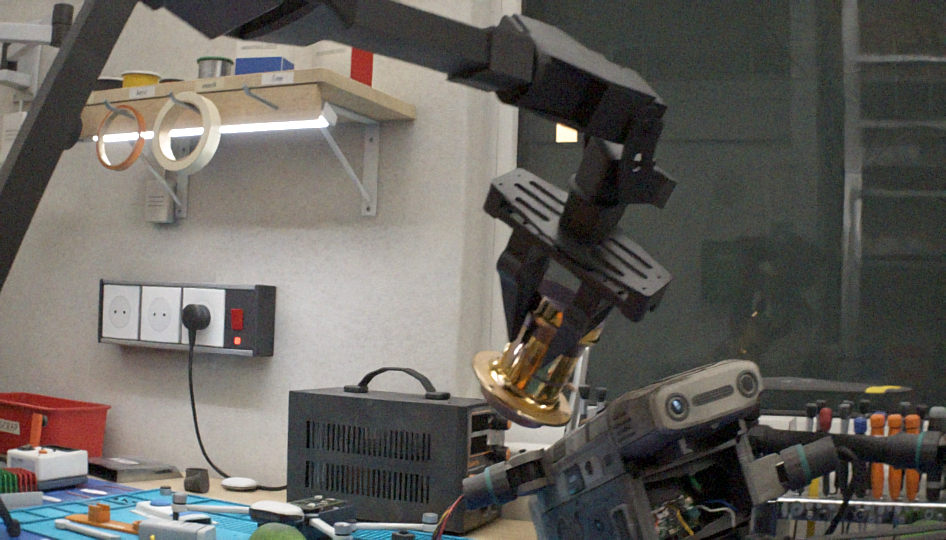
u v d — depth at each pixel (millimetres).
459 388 1500
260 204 1643
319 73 1305
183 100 1341
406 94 1548
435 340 1507
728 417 805
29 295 1856
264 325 1592
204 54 1709
